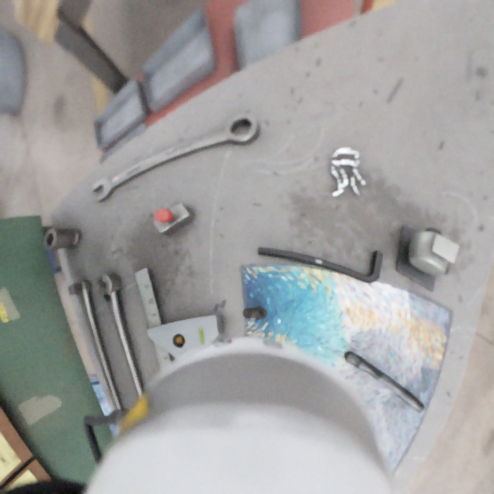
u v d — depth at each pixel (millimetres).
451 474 583
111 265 201
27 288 191
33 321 242
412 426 168
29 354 269
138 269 199
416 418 158
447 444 534
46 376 320
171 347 271
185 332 242
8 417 279
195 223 119
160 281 208
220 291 192
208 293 201
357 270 89
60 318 287
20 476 315
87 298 255
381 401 181
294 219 74
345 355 165
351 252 74
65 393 373
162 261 180
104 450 528
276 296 167
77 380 387
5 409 269
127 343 305
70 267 214
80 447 455
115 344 332
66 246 157
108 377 389
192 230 130
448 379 91
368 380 176
